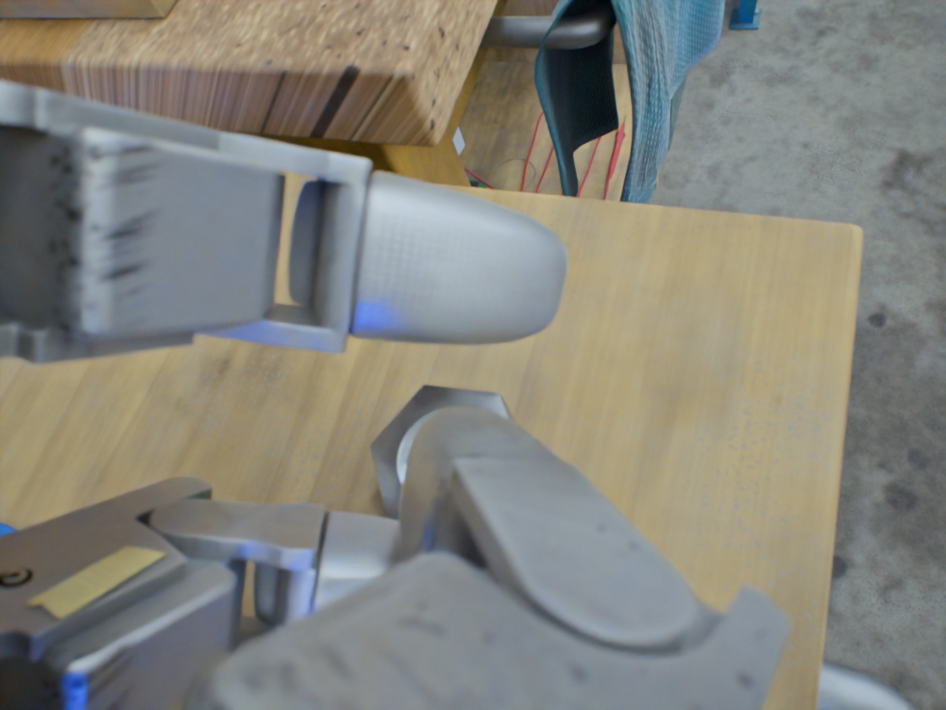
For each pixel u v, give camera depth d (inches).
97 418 6.69
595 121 14.62
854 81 46.88
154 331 2.50
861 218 42.19
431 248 3.17
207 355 6.68
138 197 2.28
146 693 2.97
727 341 5.34
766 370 5.16
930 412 36.19
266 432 6.10
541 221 6.34
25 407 7.01
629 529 2.15
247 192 2.72
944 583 32.63
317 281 3.48
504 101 38.62
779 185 44.77
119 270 2.29
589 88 13.85
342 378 6.14
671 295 5.65
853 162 44.09
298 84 7.35
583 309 5.81
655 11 9.82
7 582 2.88
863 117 45.40
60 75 8.74
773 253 5.58
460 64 7.81
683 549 4.75
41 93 2.11
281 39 7.40
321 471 5.77
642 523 4.90
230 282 2.77
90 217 2.17
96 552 3.22
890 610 32.72
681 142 48.43
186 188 2.45
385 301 3.20
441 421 3.20
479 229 3.25
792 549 4.57
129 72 8.17
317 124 7.97
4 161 2.31
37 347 2.32
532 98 38.15
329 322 3.24
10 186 2.31
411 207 3.13
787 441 4.89
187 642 3.13
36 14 8.90
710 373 5.26
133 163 2.23
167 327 2.54
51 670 2.63
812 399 4.98
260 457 6.00
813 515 4.63
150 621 2.94
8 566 3.00
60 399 6.93
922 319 38.47
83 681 2.65
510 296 3.39
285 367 6.36
